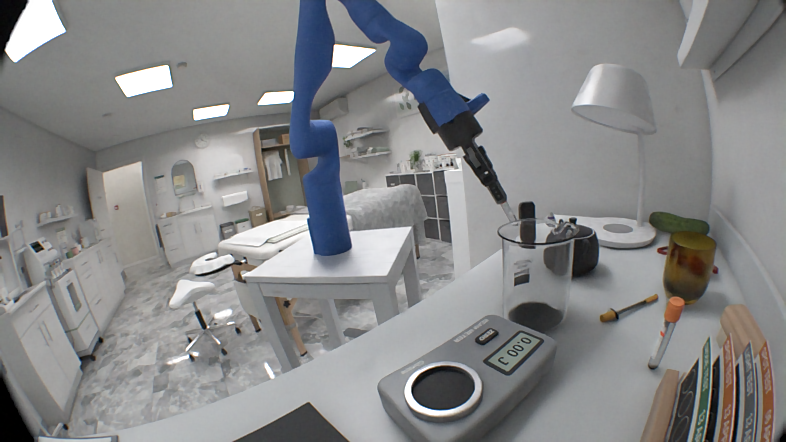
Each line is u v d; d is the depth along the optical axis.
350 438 0.170
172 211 3.728
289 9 1.547
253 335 1.727
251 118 4.607
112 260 2.155
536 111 0.729
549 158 0.741
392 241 0.686
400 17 2.048
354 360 0.275
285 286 0.542
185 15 1.068
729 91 0.191
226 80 2.524
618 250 0.419
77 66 0.658
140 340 1.458
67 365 0.549
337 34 2.202
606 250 0.432
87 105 1.217
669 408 0.092
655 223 0.441
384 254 0.600
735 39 0.099
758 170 0.137
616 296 0.291
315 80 0.518
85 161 2.062
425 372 0.199
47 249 0.792
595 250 0.353
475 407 0.158
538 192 0.798
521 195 0.846
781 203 0.079
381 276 0.494
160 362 1.251
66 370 0.507
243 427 0.169
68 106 0.942
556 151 0.718
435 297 0.396
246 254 1.366
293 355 0.629
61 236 1.166
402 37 0.417
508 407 0.167
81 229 1.717
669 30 0.339
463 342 0.236
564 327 0.267
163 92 2.056
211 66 2.024
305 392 0.225
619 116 0.404
